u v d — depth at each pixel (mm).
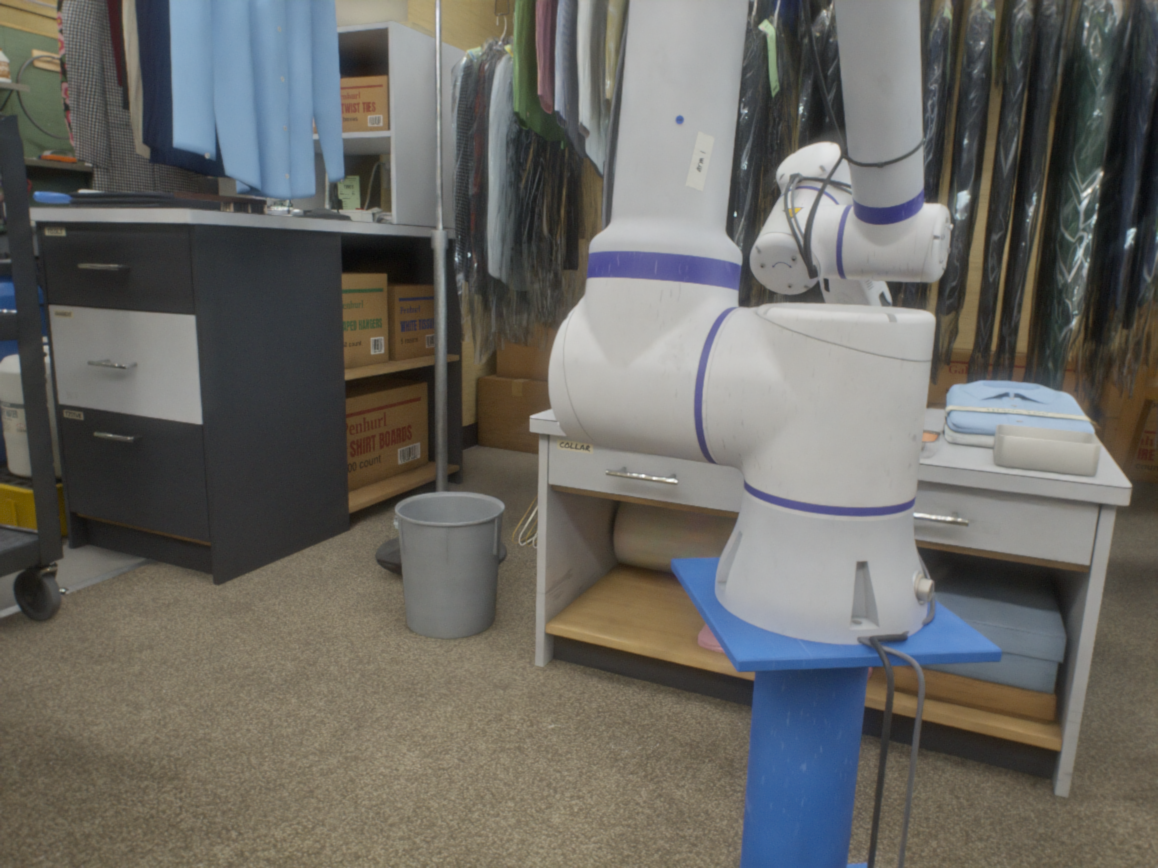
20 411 2361
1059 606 1535
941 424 1639
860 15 891
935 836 1237
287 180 1917
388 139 2557
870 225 1073
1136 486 3297
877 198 1039
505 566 2256
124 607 1933
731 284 827
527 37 1567
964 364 3633
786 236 1125
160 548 2206
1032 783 1371
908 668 1443
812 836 822
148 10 2529
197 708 1520
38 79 4943
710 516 1872
